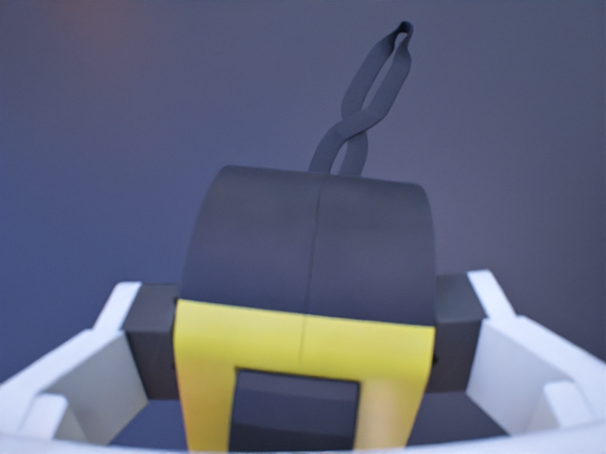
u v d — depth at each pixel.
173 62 0.306
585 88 0.266
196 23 0.319
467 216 0.241
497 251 0.232
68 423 0.061
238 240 0.083
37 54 0.333
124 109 0.294
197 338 0.078
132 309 0.083
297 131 0.272
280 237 0.083
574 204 0.237
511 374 0.073
